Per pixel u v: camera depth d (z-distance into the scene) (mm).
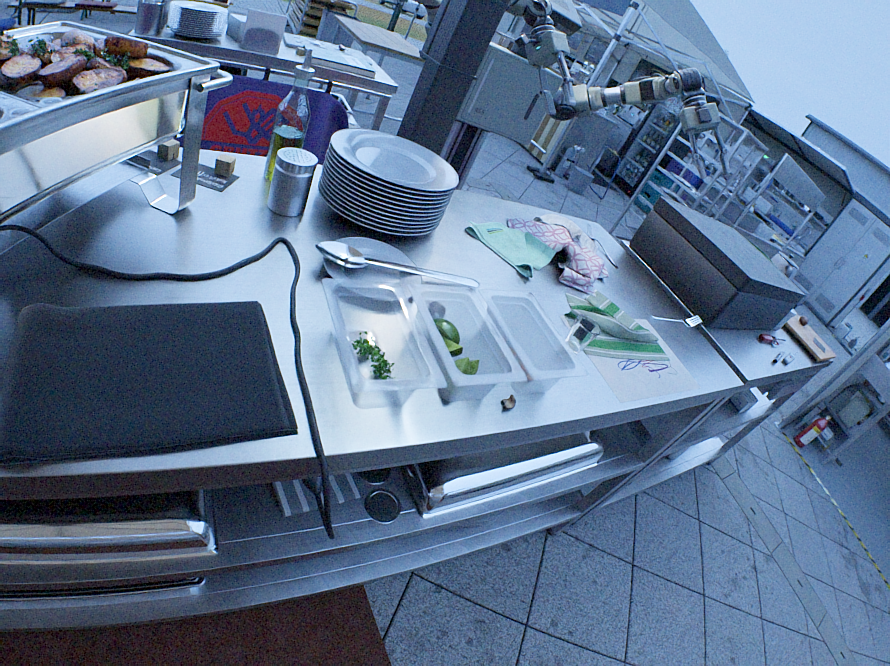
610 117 6396
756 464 2434
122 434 334
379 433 476
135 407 360
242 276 557
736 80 4901
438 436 507
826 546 2122
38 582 424
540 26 943
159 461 343
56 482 290
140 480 337
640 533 1671
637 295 1080
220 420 393
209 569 578
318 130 1825
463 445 537
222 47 1429
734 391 991
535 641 1185
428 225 788
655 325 996
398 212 724
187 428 371
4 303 354
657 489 1908
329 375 504
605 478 1103
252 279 561
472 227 919
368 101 4492
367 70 1795
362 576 965
